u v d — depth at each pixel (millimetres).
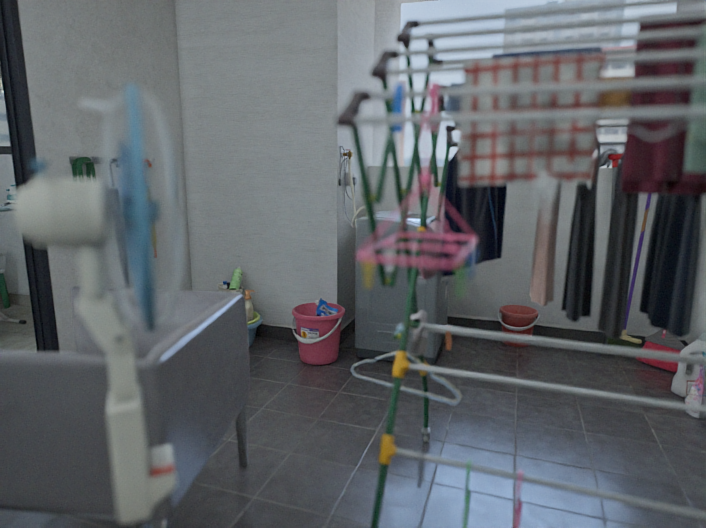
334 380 2777
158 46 3084
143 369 1187
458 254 1759
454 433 2239
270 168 3203
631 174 1361
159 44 3091
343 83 3046
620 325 1590
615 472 1963
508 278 3476
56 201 791
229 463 2003
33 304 2511
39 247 2421
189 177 3415
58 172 2482
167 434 1240
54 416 1232
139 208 692
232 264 3437
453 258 1699
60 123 2473
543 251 1694
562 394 2629
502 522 1684
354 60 3207
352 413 2412
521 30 1189
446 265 784
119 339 886
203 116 3289
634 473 1958
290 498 1797
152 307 768
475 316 3603
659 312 1606
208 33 3162
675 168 1337
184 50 3241
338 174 3080
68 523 1665
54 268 2500
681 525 1677
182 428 1319
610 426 2310
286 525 1663
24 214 784
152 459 991
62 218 796
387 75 1113
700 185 1348
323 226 3160
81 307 856
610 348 1412
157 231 3198
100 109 871
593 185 1580
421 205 1704
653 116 774
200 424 1434
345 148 3167
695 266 1507
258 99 3138
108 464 1243
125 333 893
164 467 965
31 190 793
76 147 2571
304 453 2076
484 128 1057
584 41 1044
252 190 3276
